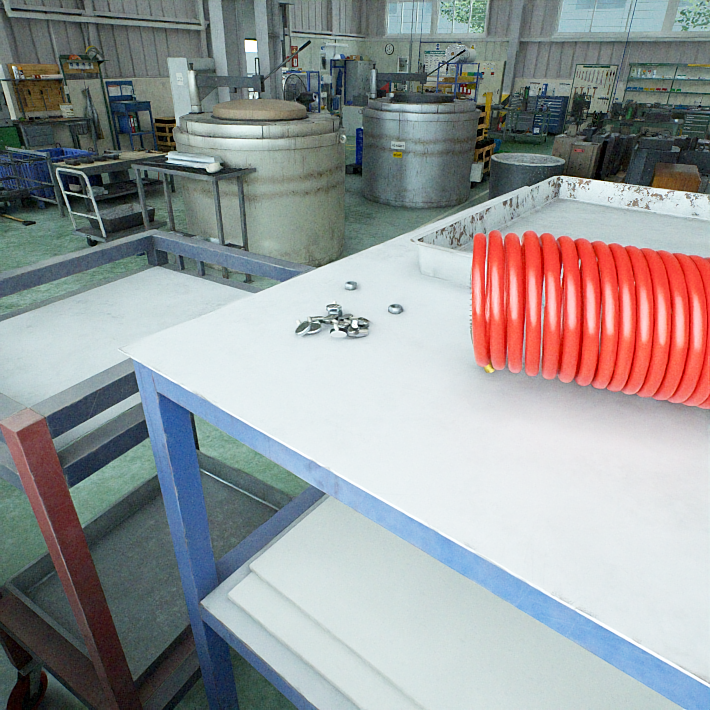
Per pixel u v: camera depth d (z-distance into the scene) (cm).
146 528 171.7
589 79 1458.8
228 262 146.6
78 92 991.3
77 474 86.2
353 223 670.7
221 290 147.5
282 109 478.2
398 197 742.4
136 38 1078.6
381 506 47.8
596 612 36.5
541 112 1317.5
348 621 84.4
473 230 108.9
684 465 50.1
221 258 147.4
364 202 770.1
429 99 709.7
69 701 170.1
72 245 576.2
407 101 717.3
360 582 90.7
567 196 145.6
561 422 55.8
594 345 49.8
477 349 53.2
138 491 178.4
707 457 51.2
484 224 112.6
